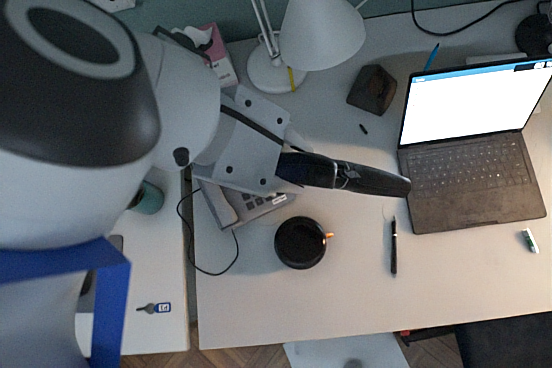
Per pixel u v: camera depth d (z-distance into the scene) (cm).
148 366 141.8
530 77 61.0
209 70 23.3
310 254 67.7
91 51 11.4
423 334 122.9
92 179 10.8
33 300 13.5
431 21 84.8
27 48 9.2
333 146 79.6
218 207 72.7
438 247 70.8
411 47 83.6
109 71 11.4
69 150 9.8
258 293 73.2
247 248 76.1
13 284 12.1
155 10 82.2
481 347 85.0
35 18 10.4
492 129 72.3
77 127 10.0
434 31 84.0
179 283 76.0
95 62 11.2
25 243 11.0
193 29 73.4
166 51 20.4
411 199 72.9
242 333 71.5
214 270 75.8
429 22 84.8
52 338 15.3
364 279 71.1
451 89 62.7
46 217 10.7
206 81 22.1
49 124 9.4
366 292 70.4
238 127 26.8
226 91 27.6
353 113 81.1
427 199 72.5
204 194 76.1
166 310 74.5
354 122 80.4
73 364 14.9
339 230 74.4
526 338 84.1
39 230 10.9
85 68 10.6
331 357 132.4
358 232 73.8
